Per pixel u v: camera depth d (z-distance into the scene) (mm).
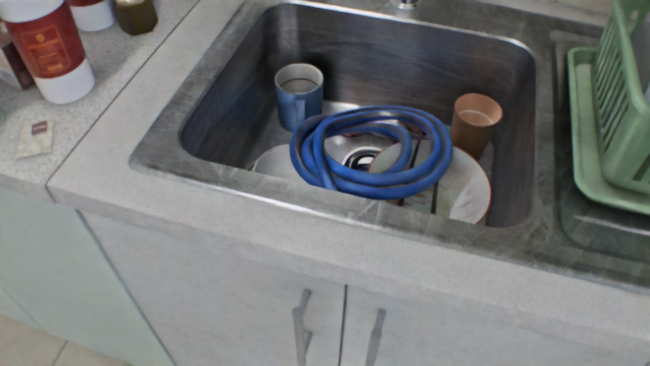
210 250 607
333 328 675
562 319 466
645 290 481
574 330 474
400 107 820
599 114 611
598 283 490
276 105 935
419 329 606
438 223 535
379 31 814
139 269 721
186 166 583
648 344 457
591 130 631
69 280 855
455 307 503
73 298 929
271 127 899
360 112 805
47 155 595
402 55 833
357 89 908
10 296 1089
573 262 504
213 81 687
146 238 636
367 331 652
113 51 731
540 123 637
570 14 816
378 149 865
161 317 854
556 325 476
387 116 802
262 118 889
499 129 851
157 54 726
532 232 528
